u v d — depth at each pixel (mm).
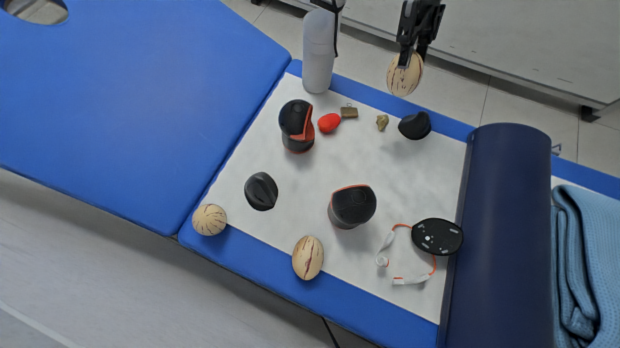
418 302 519
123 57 575
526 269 467
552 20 1195
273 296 963
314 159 633
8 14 510
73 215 732
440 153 661
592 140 1498
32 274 332
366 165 636
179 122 591
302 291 519
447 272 538
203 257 1062
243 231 560
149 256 671
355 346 791
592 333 470
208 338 376
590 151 1467
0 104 478
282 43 1680
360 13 1535
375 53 1689
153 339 309
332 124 632
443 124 702
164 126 577
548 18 1194
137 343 287
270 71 716
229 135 633
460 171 643
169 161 565
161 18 627
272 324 598
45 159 484
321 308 509
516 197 522
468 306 464
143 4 617
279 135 656
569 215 564
